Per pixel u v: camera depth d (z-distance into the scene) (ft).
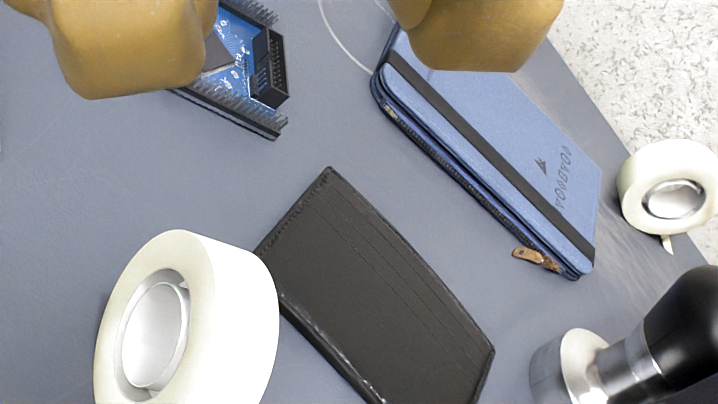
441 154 1.549
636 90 2.205
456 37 0.397
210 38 1.302
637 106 2.213
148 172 1.119
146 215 1.083
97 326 0.964
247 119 1.264
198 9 0.376
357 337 1.186
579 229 1.692
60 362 0.915
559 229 1.640
